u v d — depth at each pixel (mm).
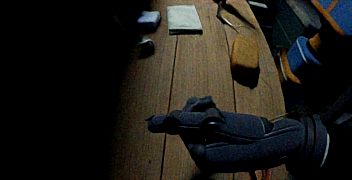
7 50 97
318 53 344
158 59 332
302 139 65
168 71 313
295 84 506
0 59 83
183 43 347
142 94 295
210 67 306
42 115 201
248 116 93
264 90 265
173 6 408
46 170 176
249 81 279
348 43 126
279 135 74
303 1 606
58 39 236
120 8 403
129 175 220
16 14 94
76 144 255
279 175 177
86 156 241
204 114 106
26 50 147
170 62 324
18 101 135
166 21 399
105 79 326
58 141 242
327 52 570
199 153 98
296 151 68
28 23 134
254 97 261
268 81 272
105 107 291
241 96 266
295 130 70
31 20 140
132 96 295
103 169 227
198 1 443
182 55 330
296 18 619
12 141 104
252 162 80
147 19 367
